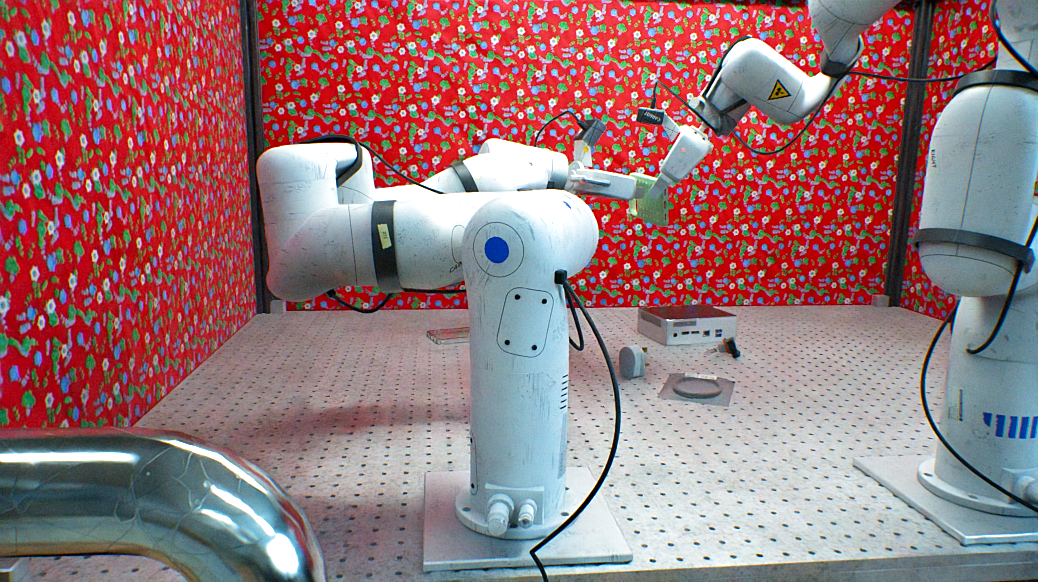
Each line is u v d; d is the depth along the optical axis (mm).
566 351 680
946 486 766
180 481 103
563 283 634
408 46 1597
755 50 999
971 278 666
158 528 101
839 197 1772
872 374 1234
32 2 726
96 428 110
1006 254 639
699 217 1743
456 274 717
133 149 969
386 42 1590
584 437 939
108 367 889
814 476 831
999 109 635
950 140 670
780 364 1288
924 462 827
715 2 1651
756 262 1781
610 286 1752
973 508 736
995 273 654
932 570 672
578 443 919
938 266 689
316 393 1099
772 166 1739
